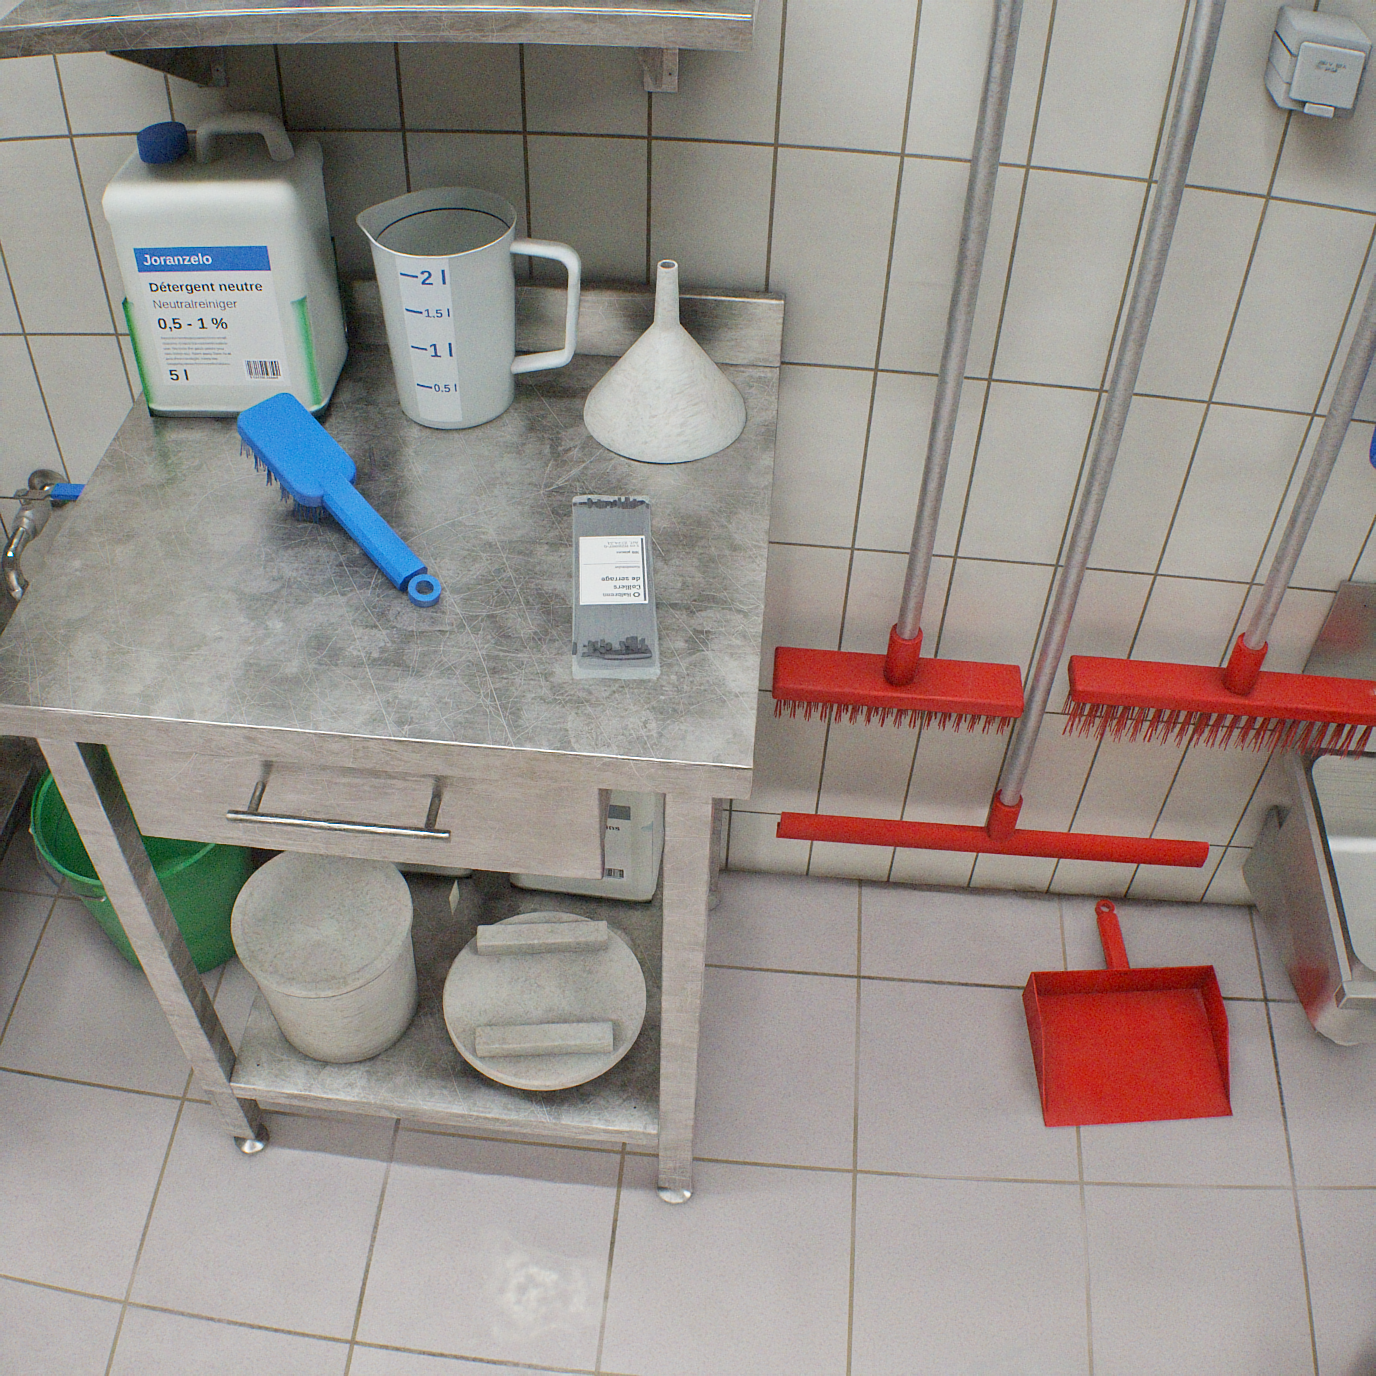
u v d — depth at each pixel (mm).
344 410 1422
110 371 1578
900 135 1307
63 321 1530
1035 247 1379
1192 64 1156
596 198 1384
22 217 1430
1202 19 1124
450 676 1175
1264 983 2029
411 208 1340
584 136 1335
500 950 1728
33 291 1501
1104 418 1446
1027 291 1417
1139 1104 1894
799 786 2007
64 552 1273
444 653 1193
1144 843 1936
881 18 1223
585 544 1257
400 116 1331
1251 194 1307
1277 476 1549
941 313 1446
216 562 1265
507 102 1314
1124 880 2104
